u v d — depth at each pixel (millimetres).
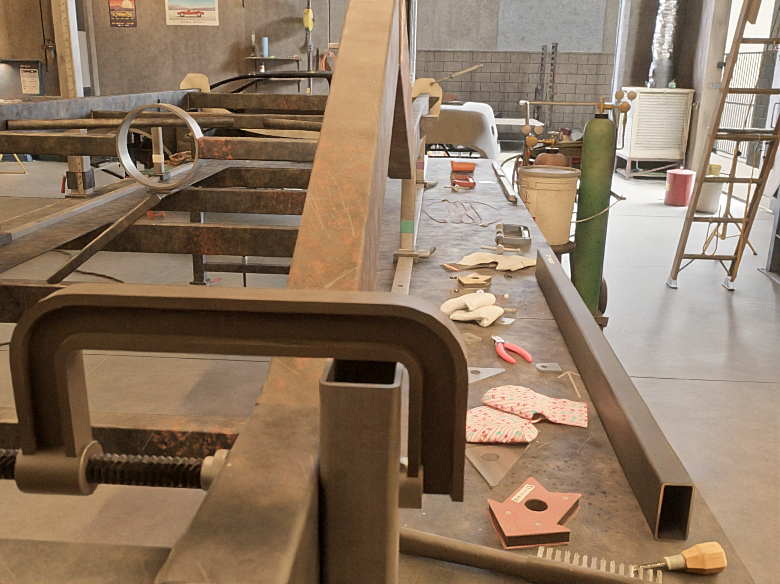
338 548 371
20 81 11767
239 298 353
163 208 3293
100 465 389
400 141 1314
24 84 11776
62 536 2466
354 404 348
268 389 458
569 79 15835
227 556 302
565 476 999
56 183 9468
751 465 2995
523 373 1335
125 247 2567
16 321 1851
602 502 940
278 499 342
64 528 2508
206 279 4540
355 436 353
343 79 704
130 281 5328
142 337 365
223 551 305
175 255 6066
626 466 994
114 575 309
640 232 7265
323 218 571
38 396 382
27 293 1828
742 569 818
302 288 522
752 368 3978
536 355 1420
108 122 2371
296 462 374
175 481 386
